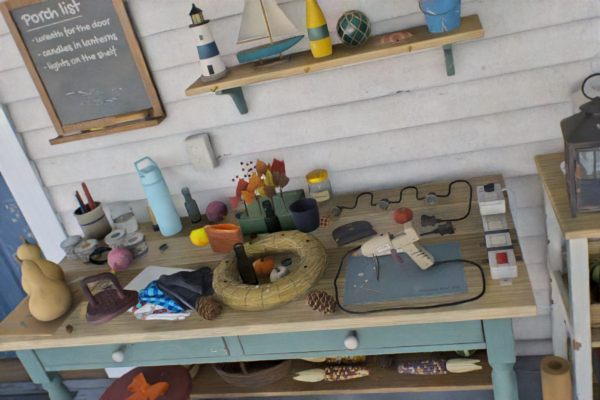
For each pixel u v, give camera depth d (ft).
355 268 4.775
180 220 6.313
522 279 4.132
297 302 4.577
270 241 5.250
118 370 8.225
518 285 4.086
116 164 6.580
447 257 4.583
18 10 5.823
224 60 5.739
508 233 4.488
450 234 4.888
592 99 4.147
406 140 5.757
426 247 4.783
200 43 5.235
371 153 5.888
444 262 4.485
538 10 4.938
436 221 5.031
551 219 5.520
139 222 6.906
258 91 5.825
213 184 6.435
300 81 5.688
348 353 4.623
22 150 6.670
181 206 6.694
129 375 5.896
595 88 4.915
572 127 4.223
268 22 5.457
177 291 4.953
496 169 5.701
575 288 4.539
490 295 4.068
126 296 5.103
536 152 5.555
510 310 3.918
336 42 5.425
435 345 4.408
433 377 5.983
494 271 4.173
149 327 4.794
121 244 6.127
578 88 5.177
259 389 6.474
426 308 4.104
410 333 4.390
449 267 4.461
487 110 5.424
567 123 4.341
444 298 4.165
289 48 5.233
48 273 5.585
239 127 6.067
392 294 4.344
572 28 4.971
